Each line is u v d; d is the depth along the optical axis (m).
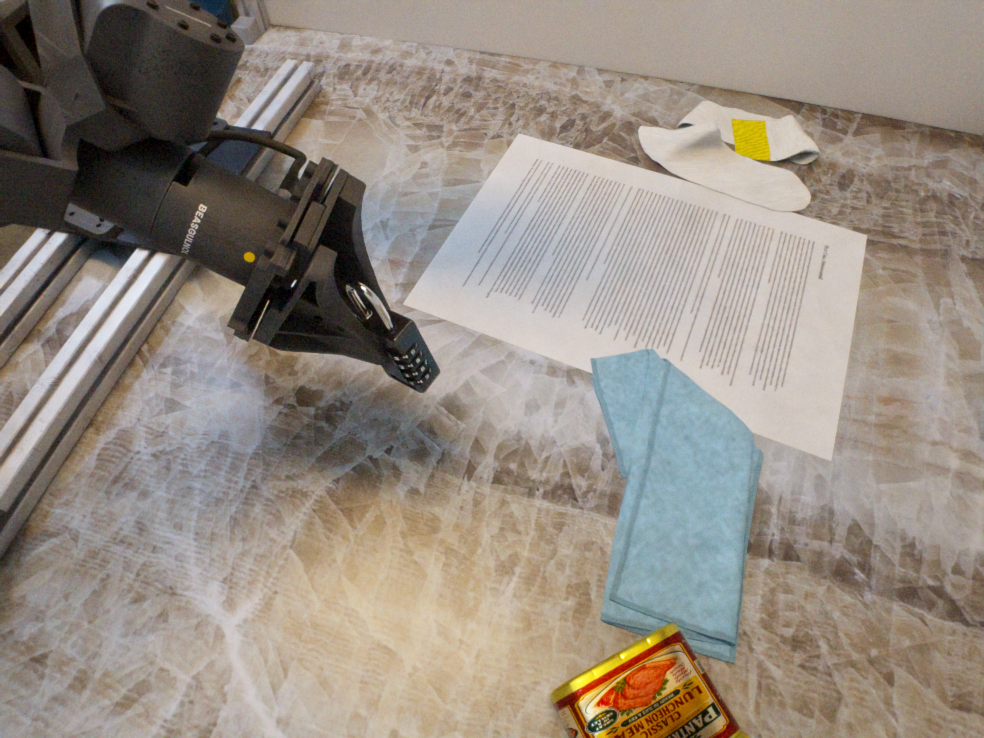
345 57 0.867
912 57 0.720
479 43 0.861
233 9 2.212
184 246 0.334
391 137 0.767
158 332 0.608
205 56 0.285
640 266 0.649
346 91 0.822
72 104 0.271
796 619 0.459
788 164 0.738
